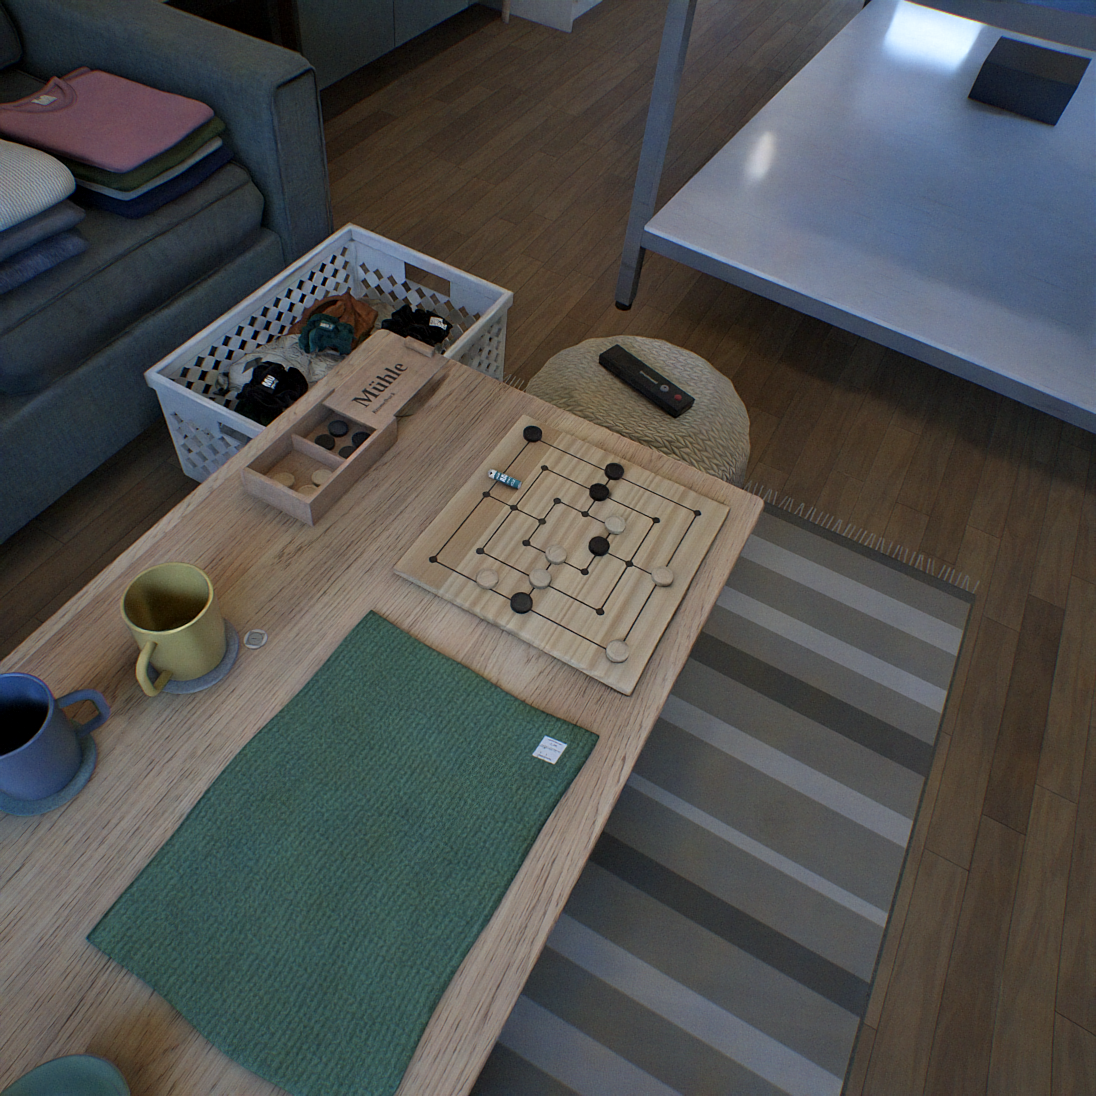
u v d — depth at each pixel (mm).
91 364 1373
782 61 3081
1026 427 1954
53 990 696
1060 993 1206
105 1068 631
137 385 1474
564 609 955
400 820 802
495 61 2856
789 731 1411
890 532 1714
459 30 2982
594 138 2595
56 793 787
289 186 1586
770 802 1332
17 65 1687
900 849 1306
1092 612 1637
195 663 845
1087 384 1696
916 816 1342
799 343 2067
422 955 733
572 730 873
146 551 966
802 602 1577
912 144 2266
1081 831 1358
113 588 932
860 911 1243
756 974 1177
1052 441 1933
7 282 1229
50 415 1336
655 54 3012
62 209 1275
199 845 771
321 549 990
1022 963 1225
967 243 1982
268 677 884
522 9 3081
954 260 1930
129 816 785
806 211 2000
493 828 805
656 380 1373
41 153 1249
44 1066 629
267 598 942
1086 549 1737
